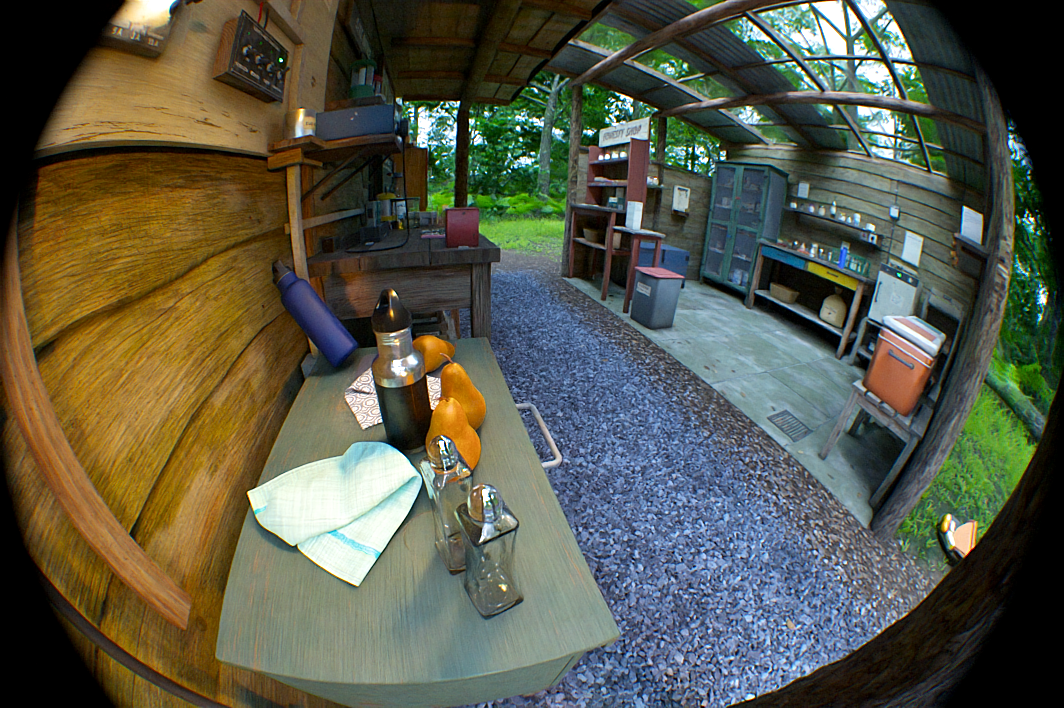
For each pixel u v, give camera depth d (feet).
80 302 0.269
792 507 3.228
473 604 0.835
